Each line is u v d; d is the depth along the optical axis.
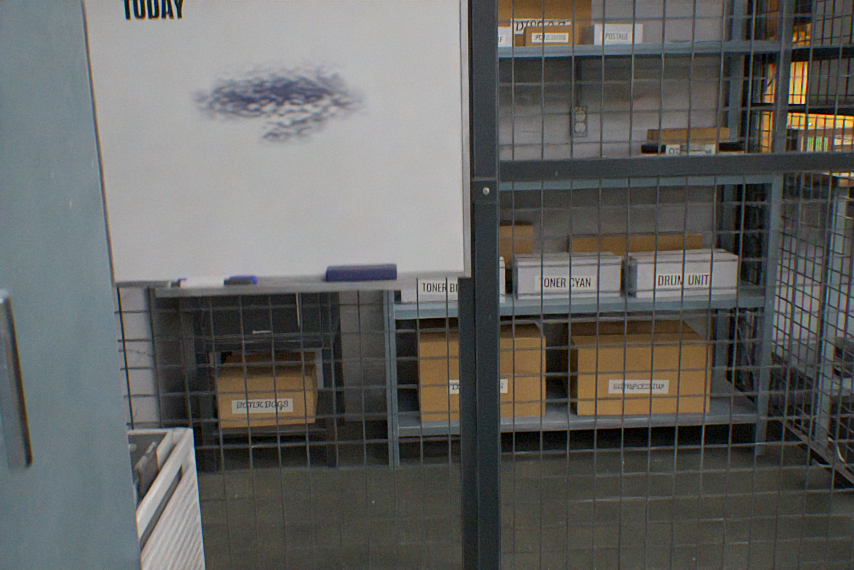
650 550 2.188
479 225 1.436
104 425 0.910
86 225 0.876
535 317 3.035
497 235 1.441
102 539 0.893
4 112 0.700
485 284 1.458
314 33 1.342
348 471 2.686
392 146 1.385
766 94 2.737
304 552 2.219
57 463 0.784
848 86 2.293
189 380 3.039
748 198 2.896
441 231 1.419
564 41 2.474
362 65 1.356
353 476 2.650
